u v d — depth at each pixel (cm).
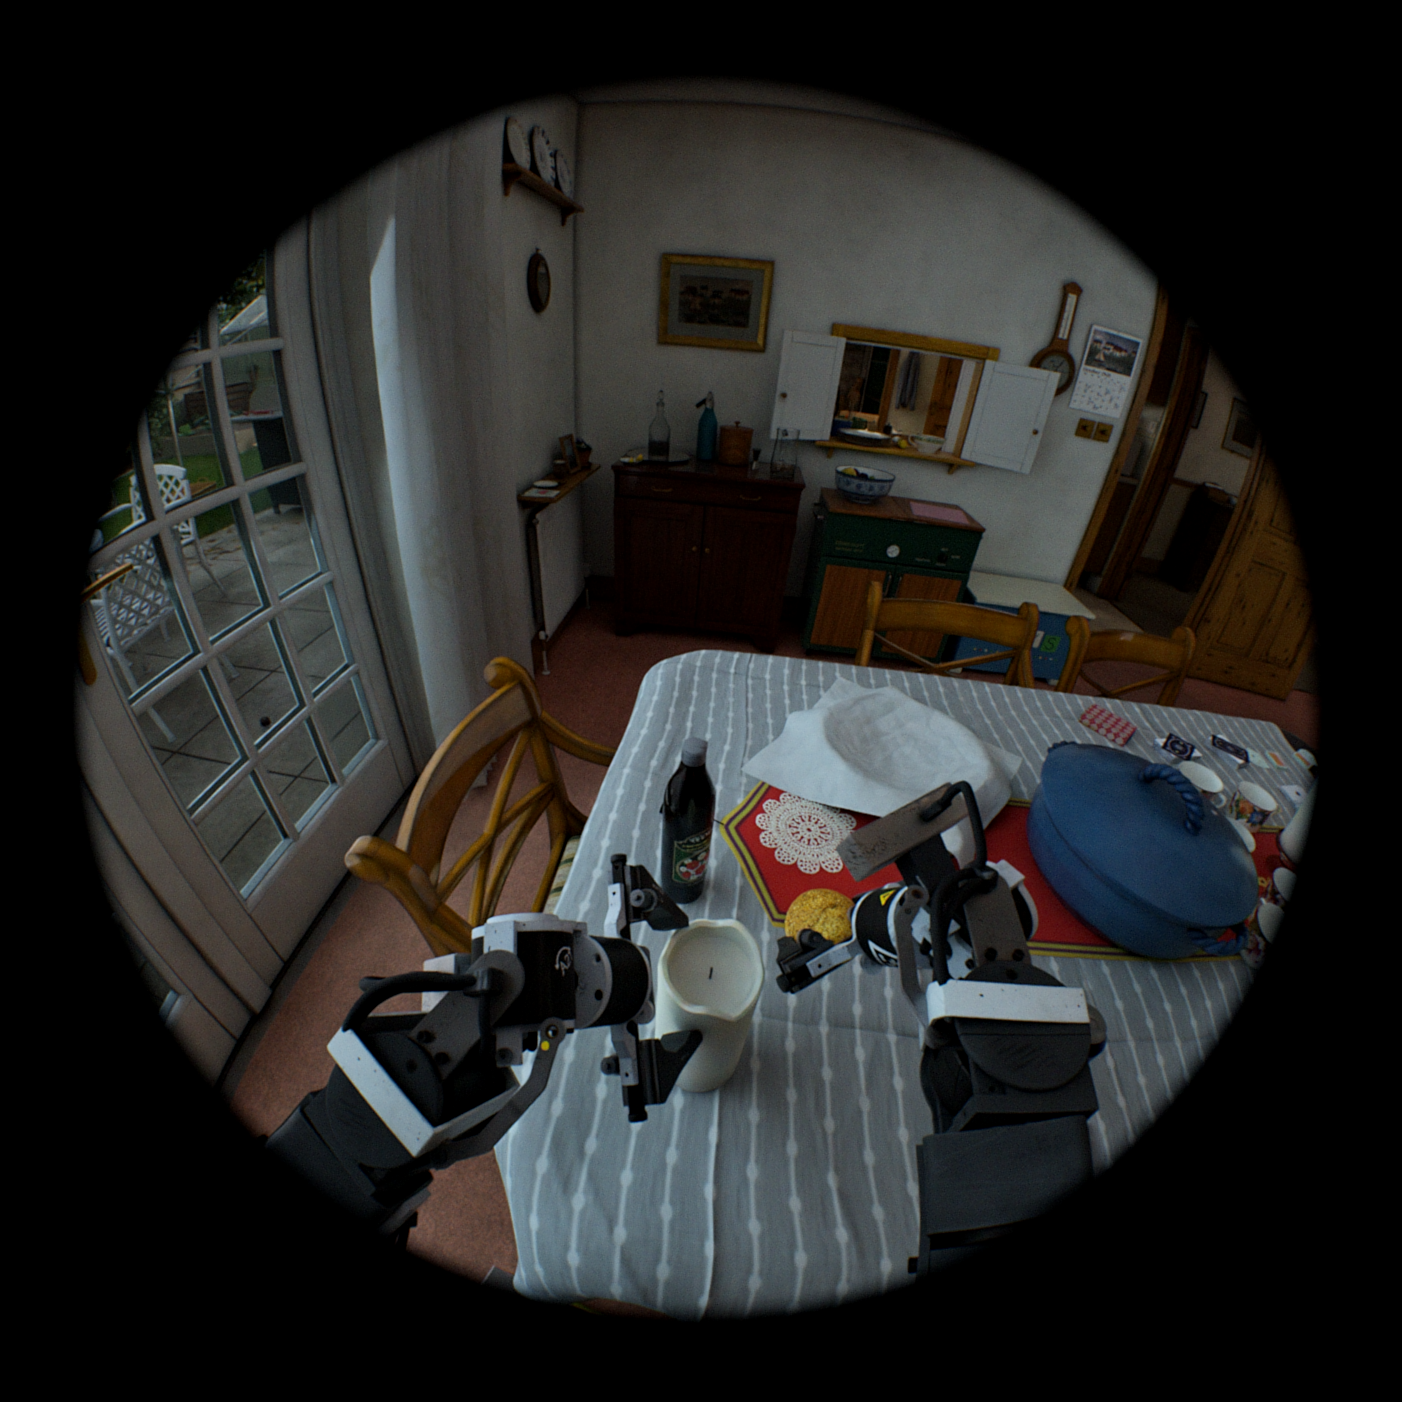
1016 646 140.4
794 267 221.3
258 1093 99.6
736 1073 51.8
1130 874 59.2
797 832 79.3
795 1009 57.7
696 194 208.2
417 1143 21.5
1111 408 234.8
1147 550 464.2
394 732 170.7
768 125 189.1
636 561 260.0
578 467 247.5
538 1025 26.2
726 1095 49.9
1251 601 267.3
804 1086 51.0
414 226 98.6
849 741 92.2
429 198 100.5
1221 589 270.0
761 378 249.0
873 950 36.9
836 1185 43.5
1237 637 280.3
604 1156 44.5
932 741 94.6
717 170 202.0
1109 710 114.2
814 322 233.1
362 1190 20.8
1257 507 240.6
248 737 112.0
